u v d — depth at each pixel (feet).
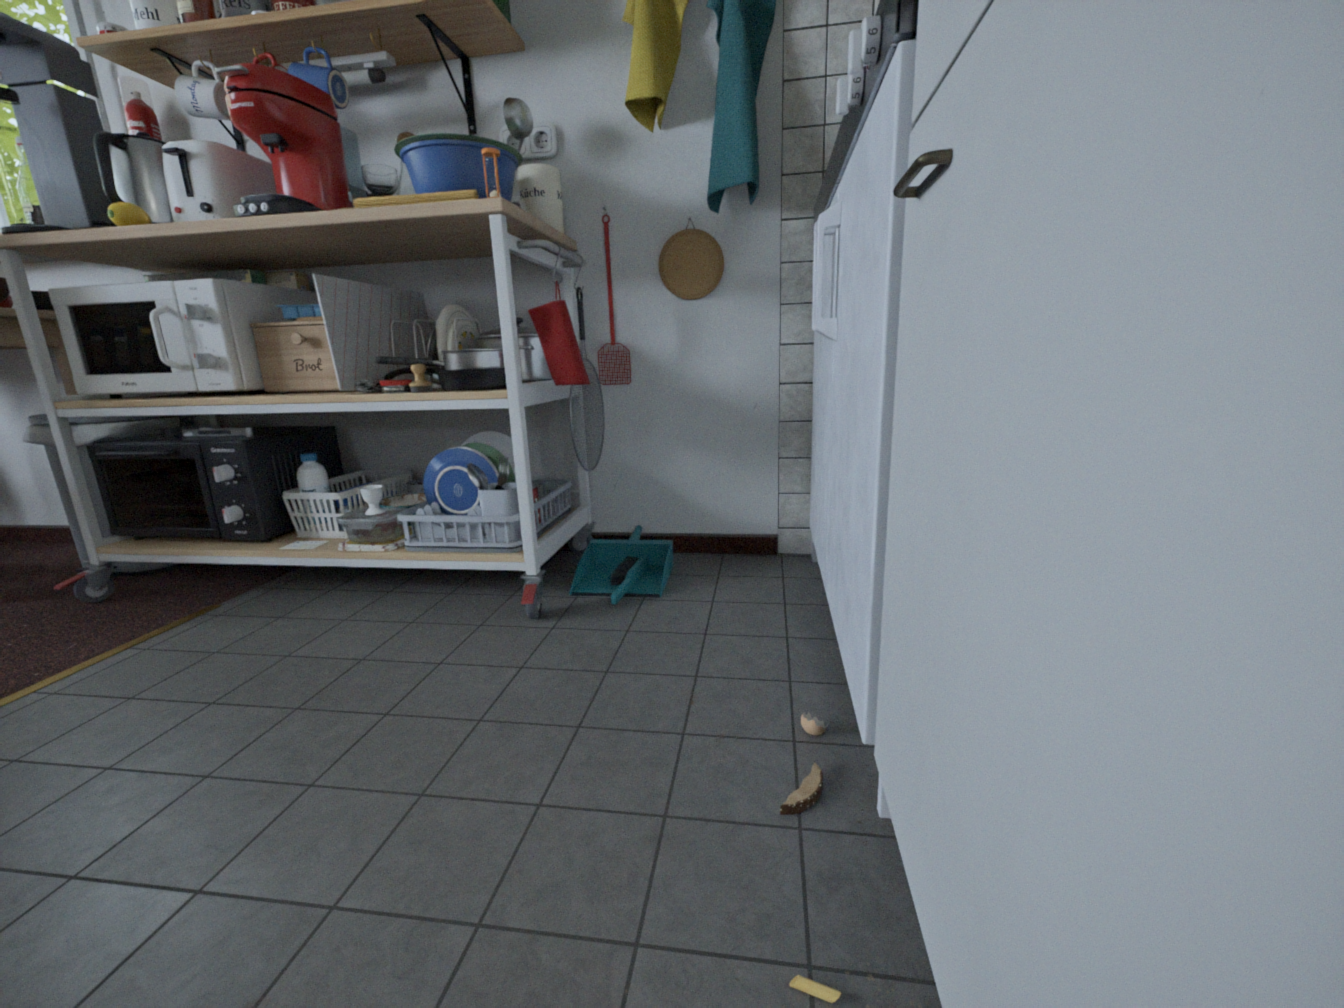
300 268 5.512
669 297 5.066
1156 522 0.619
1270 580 0.480
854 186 2.579
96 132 4.561
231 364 4.411
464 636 4.045
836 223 3.052
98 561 4.861
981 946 1.117
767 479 5.324
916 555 1.605
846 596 2.761
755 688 3.293
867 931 1.900
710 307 5.035
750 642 3.820
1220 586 0.532
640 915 1.980
